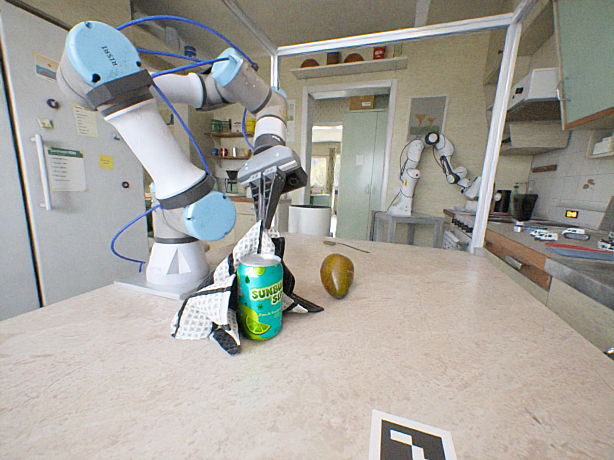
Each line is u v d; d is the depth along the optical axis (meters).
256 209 0.442
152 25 2.365
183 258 0.543
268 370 0.318
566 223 1.649
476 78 2.294
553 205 1.876
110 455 0.216
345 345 0.373
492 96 2.259
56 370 0.306
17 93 1.152
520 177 2.303
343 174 3.943
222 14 2.280
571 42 1.192
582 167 1.624
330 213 1.416
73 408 0.257
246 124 3.095
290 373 0.314
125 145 1.611
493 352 0.373
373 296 0.543
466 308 0.507
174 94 0.488
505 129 2.151
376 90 2.640
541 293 0.823
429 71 2.401
